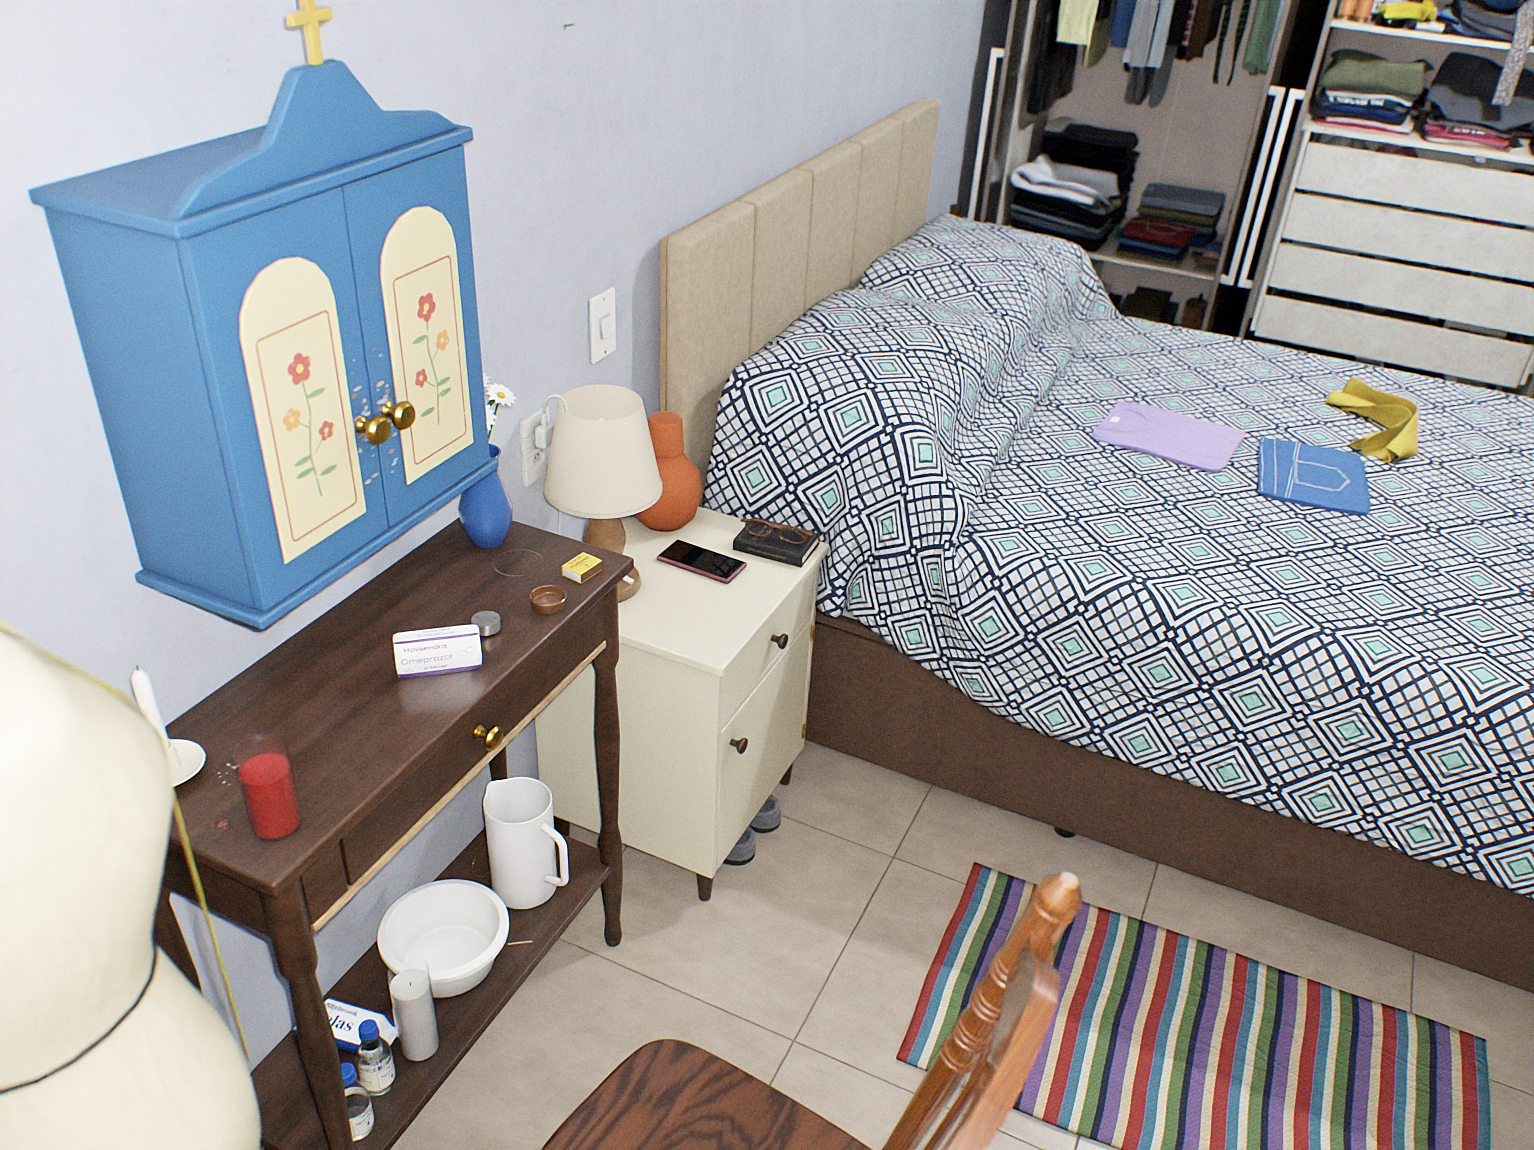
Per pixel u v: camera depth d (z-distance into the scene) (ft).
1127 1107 6.763
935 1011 7.219
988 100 12.398
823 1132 4.950
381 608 5.630
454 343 4.958
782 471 7.877
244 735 4.872
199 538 4.372
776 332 8.872
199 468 4.178
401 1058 6.015
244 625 5.211
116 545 4.500
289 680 5.169
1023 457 8.543
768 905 7.869
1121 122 15.035
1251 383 9.829
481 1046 6.910
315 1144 5.625
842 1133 4.951
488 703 5.340
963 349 8.439
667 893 7.909
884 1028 7.145
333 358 4.356
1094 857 8.366
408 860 6.890
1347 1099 6.886
